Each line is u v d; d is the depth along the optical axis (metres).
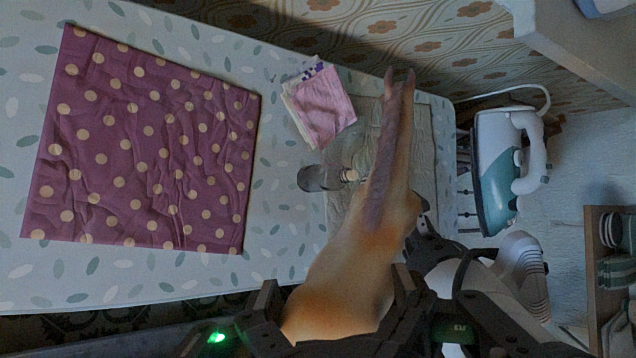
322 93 0.607
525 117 0.851
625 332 1.057
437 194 0.809
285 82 0.579
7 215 0.374
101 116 0.425
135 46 0.453
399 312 0.154
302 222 0.591
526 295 0.342
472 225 1.612
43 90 0.396
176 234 0.470
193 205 0.486
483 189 0.891
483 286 0.309
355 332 0.196
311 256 0.598
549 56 0.387
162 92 0.469
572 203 1.342
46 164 0.393
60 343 1.159
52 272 0.394
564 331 1.291
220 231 0.506
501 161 0.866
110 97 0.433
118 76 0.439
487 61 0.859
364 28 0.704
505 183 0.867
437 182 0.811
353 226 0.225
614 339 1.018
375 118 0.700
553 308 1.374
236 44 0.535
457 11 0.644
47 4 0.402
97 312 1.222
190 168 0.486
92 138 0.420
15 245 0.376
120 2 0.446
